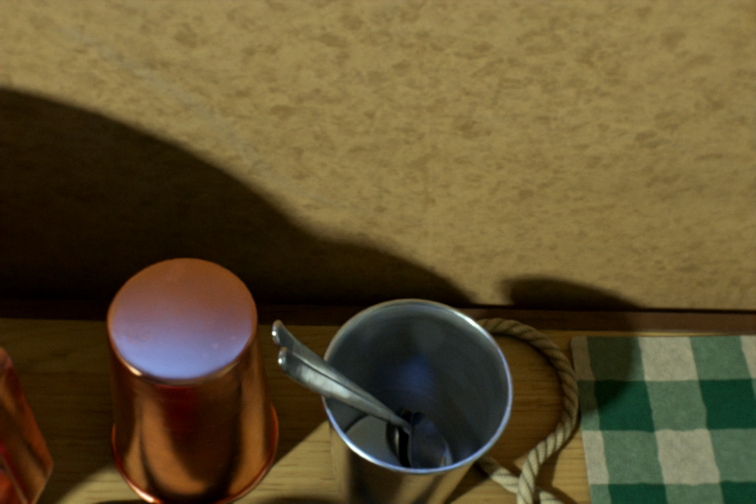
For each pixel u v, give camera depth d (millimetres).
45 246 504
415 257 521
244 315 404
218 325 400
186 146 446
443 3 384
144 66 406
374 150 452
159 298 405
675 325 544
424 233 505
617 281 546
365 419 498
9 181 462
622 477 491
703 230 509
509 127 442
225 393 401
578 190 480
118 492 468
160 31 391
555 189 479
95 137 440
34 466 363
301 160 456
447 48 403
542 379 519
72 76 409
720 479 493
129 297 404
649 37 401
